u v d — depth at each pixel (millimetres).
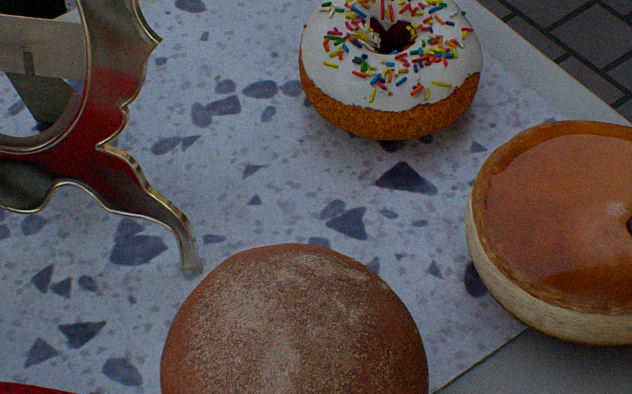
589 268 360
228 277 361
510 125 452
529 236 368
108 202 399
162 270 410
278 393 330
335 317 345
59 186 398
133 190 394
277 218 424
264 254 368
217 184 436
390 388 336
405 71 429
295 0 505
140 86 369
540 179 382
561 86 468
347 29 446
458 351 384
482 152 443
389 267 408
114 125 380
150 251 415
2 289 406
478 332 389
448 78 431
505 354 385
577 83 469
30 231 423
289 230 420
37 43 371
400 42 463
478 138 448
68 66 374
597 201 374
